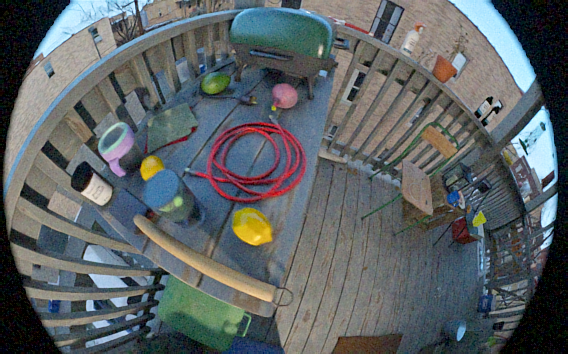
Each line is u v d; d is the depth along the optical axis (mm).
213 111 402
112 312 291
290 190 318
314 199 1252
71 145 171
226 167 323
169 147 329
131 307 427
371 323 806
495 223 1023
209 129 368
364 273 1005
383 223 1223
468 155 796
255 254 253
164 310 425
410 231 1214
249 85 486
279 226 281
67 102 104
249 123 382
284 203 303
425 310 823
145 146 321
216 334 422
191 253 200
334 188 1323
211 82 392
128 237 219
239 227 226
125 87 283
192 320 432
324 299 899
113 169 208
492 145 508
